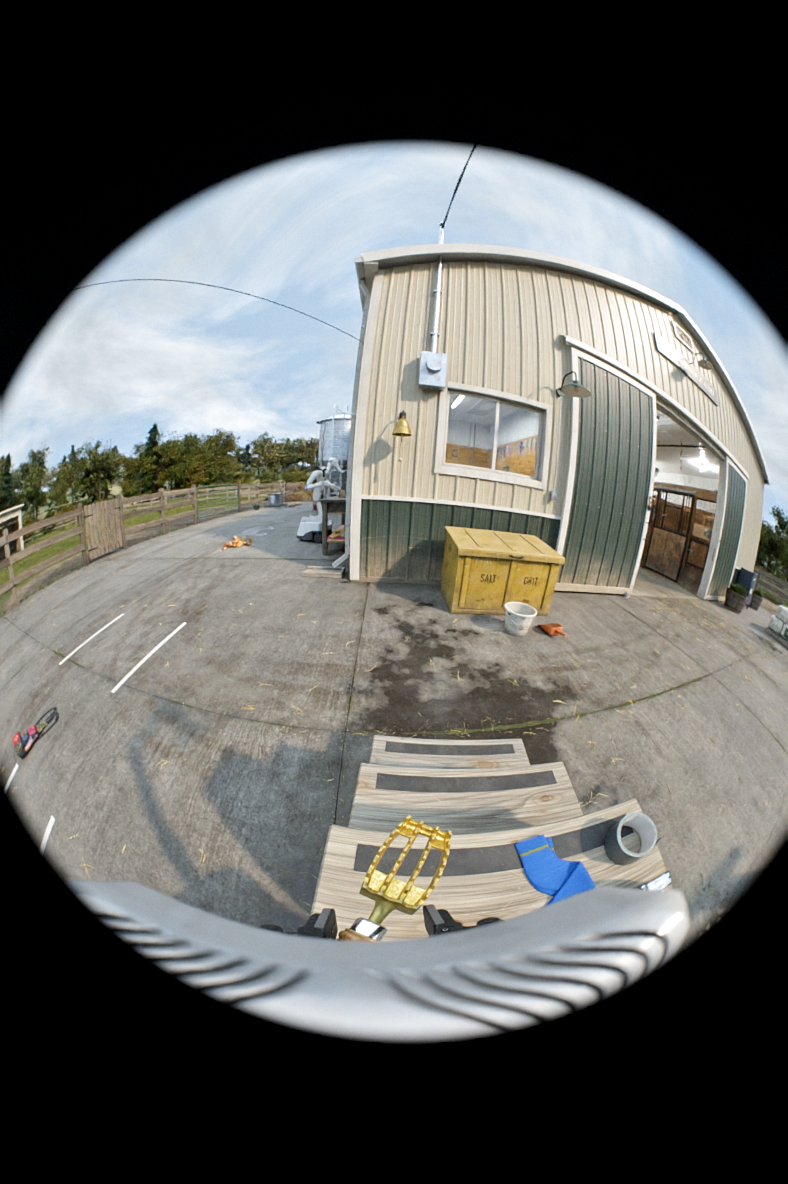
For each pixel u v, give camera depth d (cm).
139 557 365.8
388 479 277.9
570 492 283.5
